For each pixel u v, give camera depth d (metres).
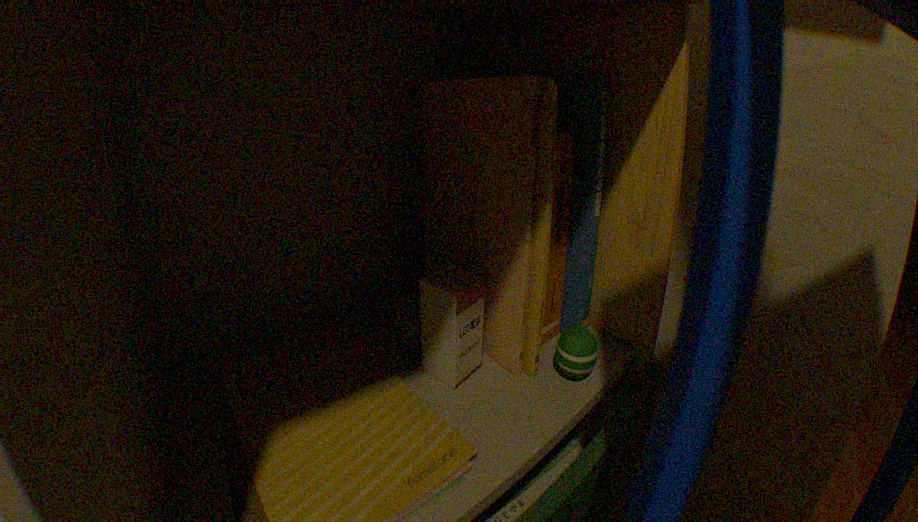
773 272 0.390
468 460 0.276
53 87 0.116
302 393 0.332
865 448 0.519
